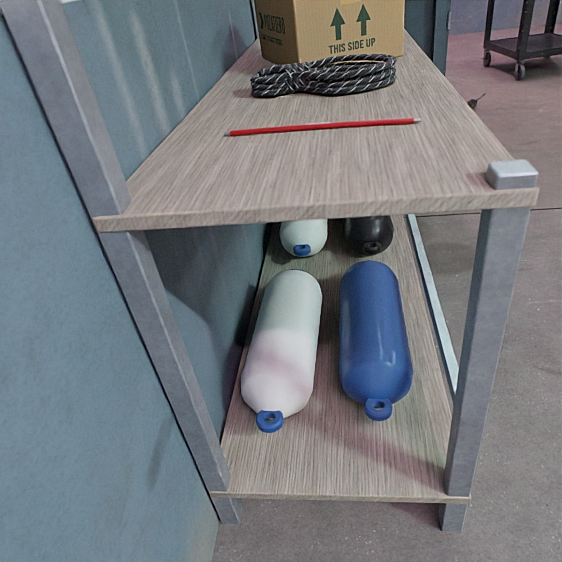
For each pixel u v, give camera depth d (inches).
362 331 40.93
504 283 22.13
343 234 67.01
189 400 29.72
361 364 38.24
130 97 27.16
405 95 32.80
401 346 40.03
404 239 63.96
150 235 28.98
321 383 44.32
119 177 21.62
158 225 21.68
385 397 37.68
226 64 49.75
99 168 20.29
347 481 35.86
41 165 19.01
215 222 21.32
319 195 20.92
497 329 23.90
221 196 22.08
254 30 66.54
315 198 20.71
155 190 23.66
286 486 36.10
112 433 23.46
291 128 28.80
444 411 40.10
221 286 43.93
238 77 44.82
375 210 20.24
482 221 21.39
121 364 24.67
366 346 39.19
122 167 25.80
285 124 30.42
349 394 39.87
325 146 26.10
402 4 41.47
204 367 37.97
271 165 24.65
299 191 21.52
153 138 30.11
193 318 35.95
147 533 26.70
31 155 18.44
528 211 19.78
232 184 23.13
